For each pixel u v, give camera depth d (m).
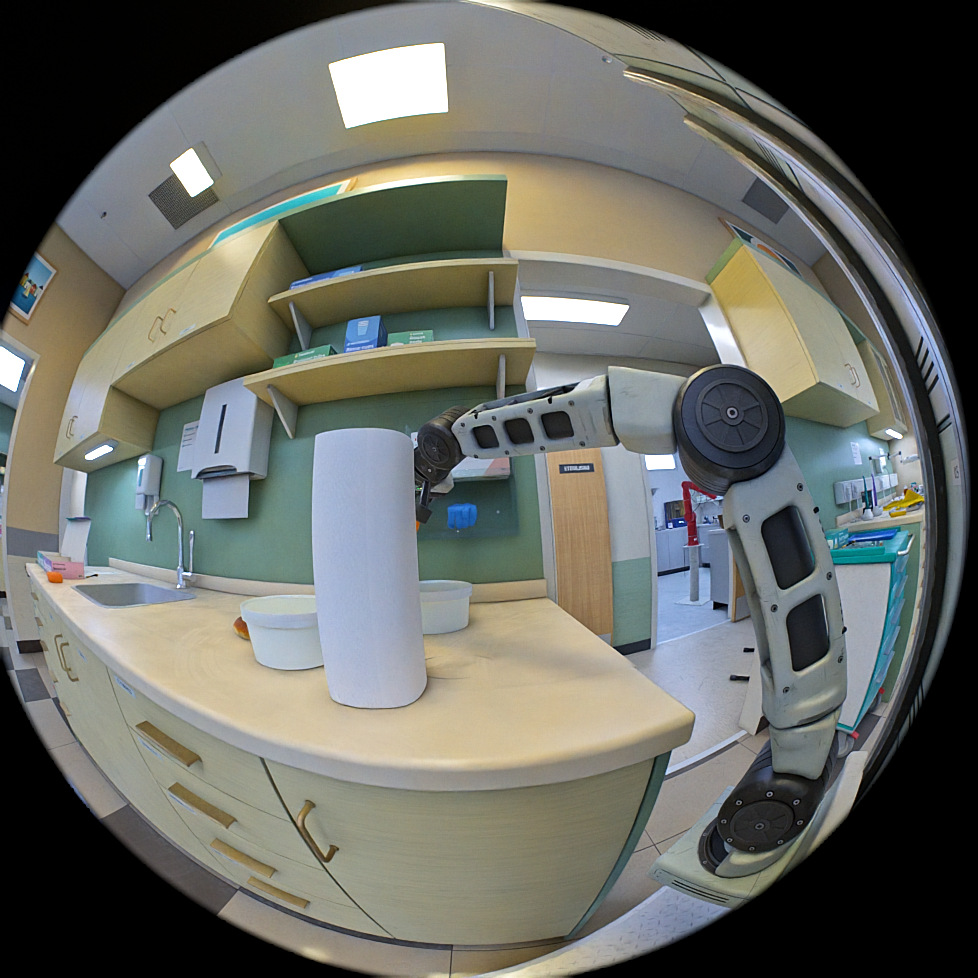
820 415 0.770
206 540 0.791
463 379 0.812
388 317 0.903
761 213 0.975
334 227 0.748
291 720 0.194
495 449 0.361
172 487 0.823
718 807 0.136
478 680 0.310
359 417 0.846
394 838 0.158
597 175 1.133
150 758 0.147
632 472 2.264
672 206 1.100
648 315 1.816
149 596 0.616
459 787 0.156
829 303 0.623
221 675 0.242
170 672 0.199
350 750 0.168
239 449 0.725
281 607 0.360
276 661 0.301
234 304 0.567
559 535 2.132
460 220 0.806
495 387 0.855
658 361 2.430
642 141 0.852
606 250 0.975
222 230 1.095
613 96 0.516
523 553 0.782
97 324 0.961
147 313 0.599
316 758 0.158
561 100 0.666
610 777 0.171
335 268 0.955
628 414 0.244
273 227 0.622
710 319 1.016
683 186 1.138
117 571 0.706
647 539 2.179
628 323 1.949
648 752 0.156
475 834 0.161
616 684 0.254
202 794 0.148
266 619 0.300
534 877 0.140
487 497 0.806
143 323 0.589
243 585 0.759
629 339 2.158
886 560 0.263
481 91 0.651
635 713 0.192
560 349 2.381
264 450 0.808
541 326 2.072
